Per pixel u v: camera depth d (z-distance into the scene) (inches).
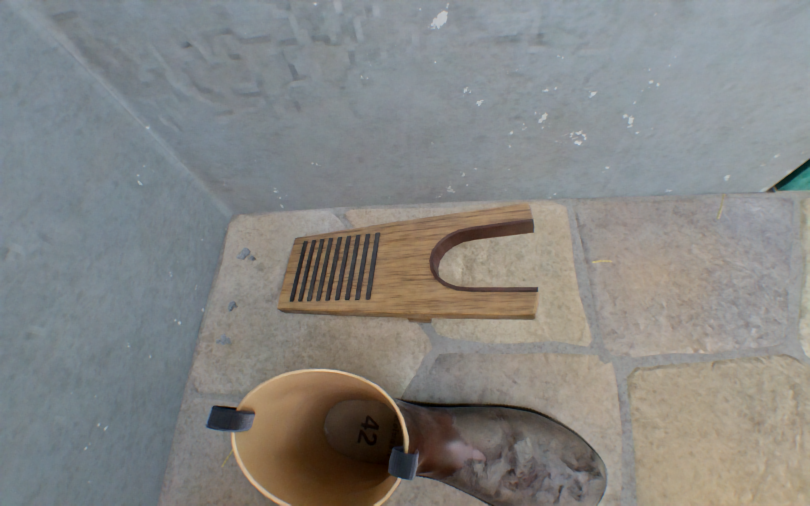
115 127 13.55
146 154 15.16
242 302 18.81
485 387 15.36
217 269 20.07
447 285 14.38
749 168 15.97
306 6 10.28
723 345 14.58
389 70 12.32
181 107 13.99
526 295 13.04
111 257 13.40
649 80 12.07
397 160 16.83
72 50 11.51
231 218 21.60
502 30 10.77
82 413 11.94
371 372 16.33
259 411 8.96
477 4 10.07
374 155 16.55
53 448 10.87
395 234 16.62
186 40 11.30
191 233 18.17
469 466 11.33
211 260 19.83
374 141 15.69
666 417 13.77
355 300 15.86
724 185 17.27
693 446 13.17
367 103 13.73
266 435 9.32
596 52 11.25
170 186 16.66
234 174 18.09
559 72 12.05
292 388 9.62
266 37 11.22
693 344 14.79
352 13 10.46
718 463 12.78
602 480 11.68
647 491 12.77
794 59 10.87
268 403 9.25
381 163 17.06
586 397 14.58
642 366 14.80
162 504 14.90
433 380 15.80
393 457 6.85
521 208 14.69
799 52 10.63
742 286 15.55
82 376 12.02
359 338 17.11
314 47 11.54
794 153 14.86
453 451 11.21
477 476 11.34
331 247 17.81
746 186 17.24
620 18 10.16
